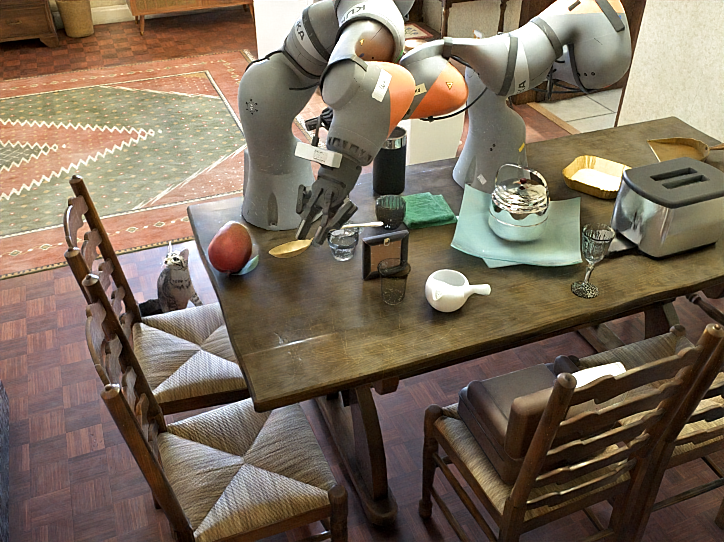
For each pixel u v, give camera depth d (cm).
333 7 161.9
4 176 376.4
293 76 177.8
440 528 205.3
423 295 172.1
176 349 201.4
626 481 166.9
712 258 185.0
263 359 153.8
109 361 144.3
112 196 359.4
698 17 304.1
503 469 161.0
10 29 526.1
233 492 162.6
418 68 155.9
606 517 208.4
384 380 168.5
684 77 318.4
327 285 175.4
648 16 332.1
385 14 138.4
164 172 380.2
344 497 160.9
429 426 182.9
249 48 543.7
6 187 366.8
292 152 186.5
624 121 362.9
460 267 181.6
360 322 163.9
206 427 177.8
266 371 150.8
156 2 556.9
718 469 203.1
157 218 342.3
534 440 136.0
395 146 200.7
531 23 156.7
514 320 164.5
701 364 138.9
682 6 311.3
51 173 379.2
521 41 154.4
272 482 164.8
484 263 183.0
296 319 164.7
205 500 160.7
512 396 172.7
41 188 366.0
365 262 174.0
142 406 162.9
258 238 192.5
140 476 220.1
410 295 172.1
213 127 426.4
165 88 476.6
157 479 135.6
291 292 173.1
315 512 161.0
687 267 181.7
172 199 357.0
